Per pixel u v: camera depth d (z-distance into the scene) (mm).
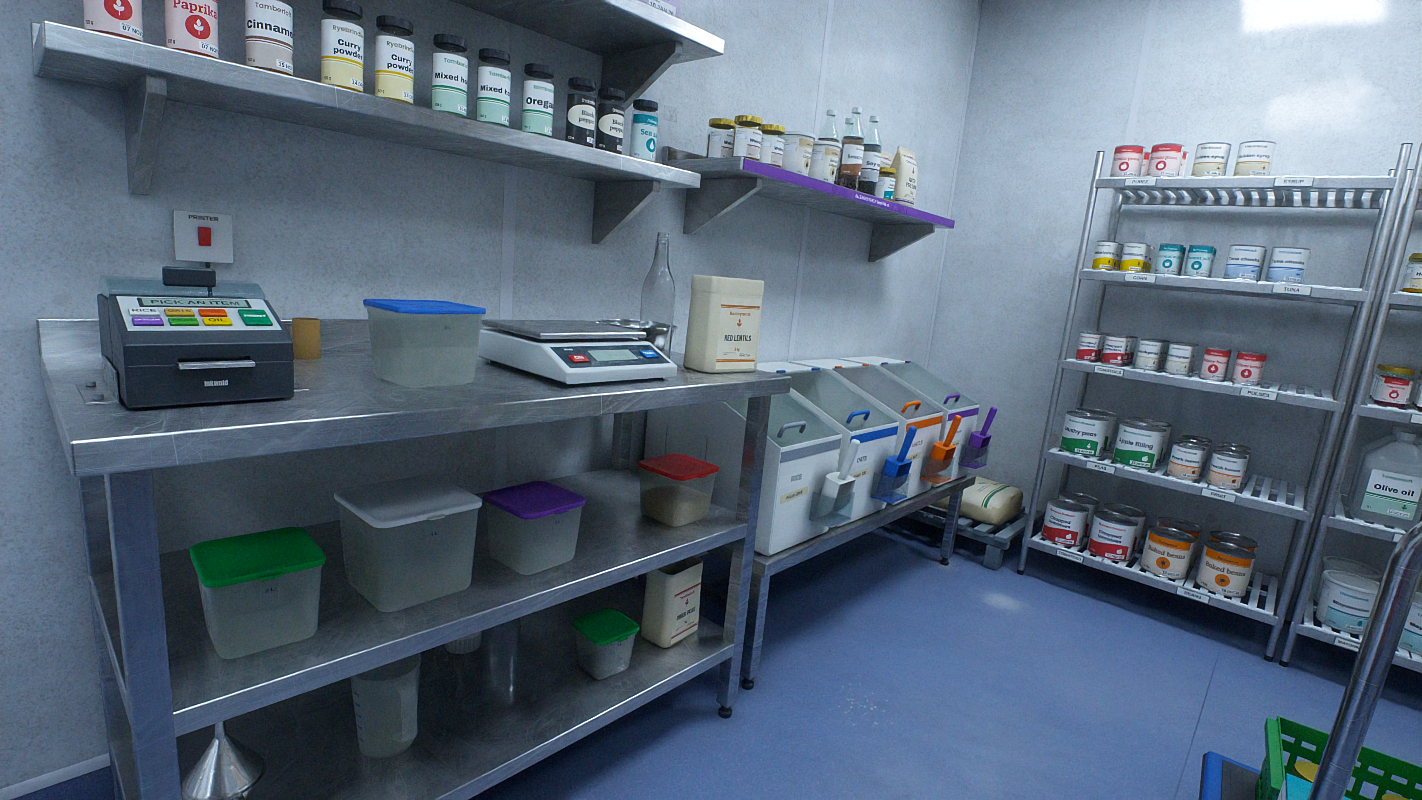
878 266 2916
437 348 1478
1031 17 3013
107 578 1074
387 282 1418
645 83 1602
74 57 838
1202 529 2574
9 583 1062
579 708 1366
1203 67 2603
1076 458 2603
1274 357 2533
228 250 1179
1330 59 2346
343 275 1351
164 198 1116
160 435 708
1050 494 3135
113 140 1053
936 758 1634
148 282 1123
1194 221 2670
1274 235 2502
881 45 2599
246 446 770
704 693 1809
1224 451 2377
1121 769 1646
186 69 909
